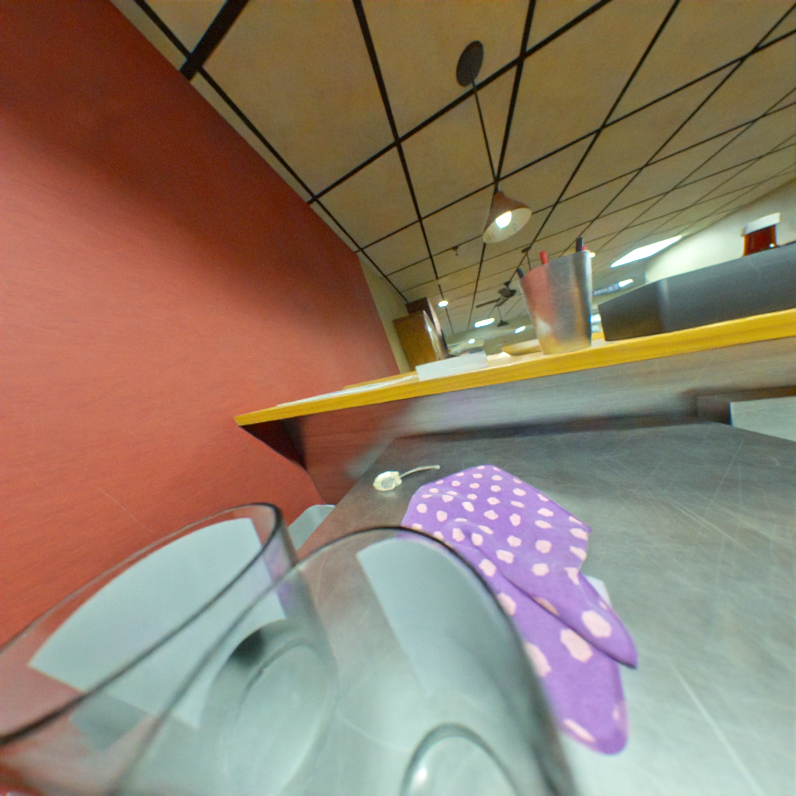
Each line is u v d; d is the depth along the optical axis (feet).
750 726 0.265
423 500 0.779
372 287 6.675
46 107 1.311
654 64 3.096
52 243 1.189
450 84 2.842
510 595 0.456
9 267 1.048
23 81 1.254
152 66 2.015
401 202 4.617
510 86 3.000
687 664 0.321
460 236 6.322
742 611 0.365
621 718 0.285
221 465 1.639
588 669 0.333
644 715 0.287
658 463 0.787
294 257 3.275
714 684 0.299
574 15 2.464
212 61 2.252
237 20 2.046
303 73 2.471
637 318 0.899
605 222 7.279
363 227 5.122
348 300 4.702
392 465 1.267
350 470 2.146
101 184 1.447
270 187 3.204
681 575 0.433
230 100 2.572
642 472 0.757
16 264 1.068
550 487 0.781
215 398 1.728
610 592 0.430
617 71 3.088
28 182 1.171
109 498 1.130
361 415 1.874
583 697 0.308
